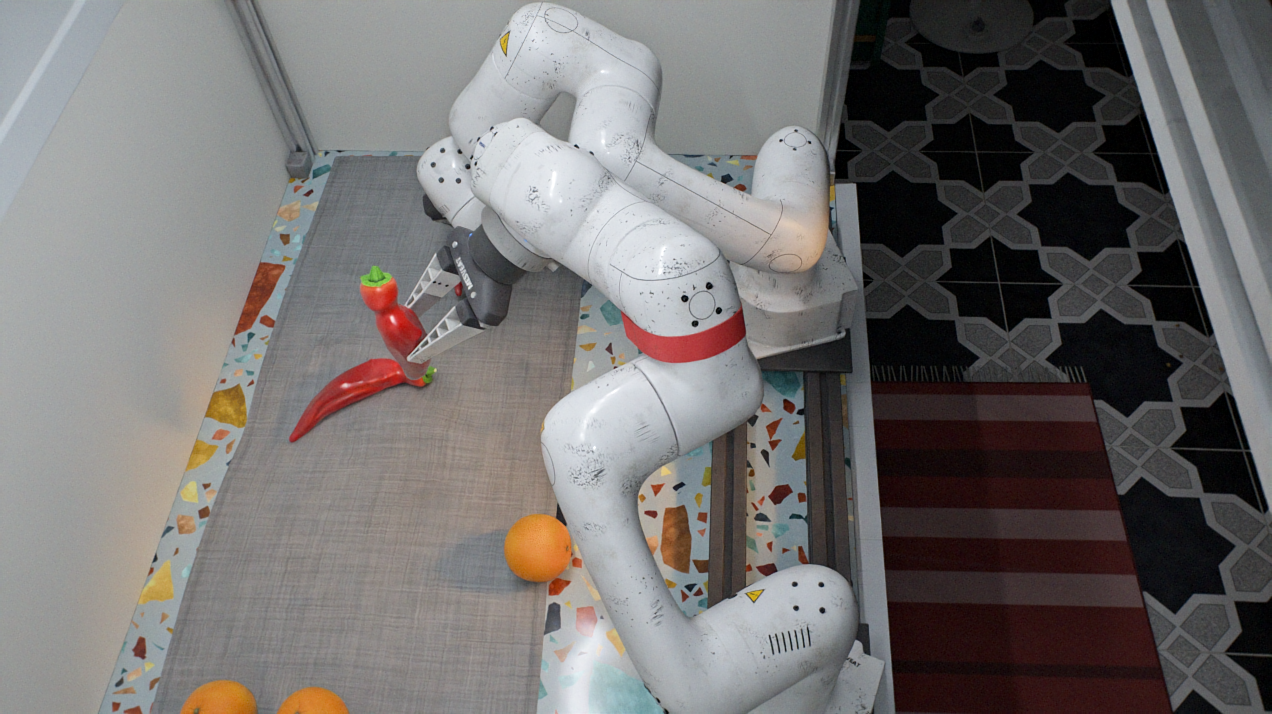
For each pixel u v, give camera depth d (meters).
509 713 1.055
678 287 0.688
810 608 0.762
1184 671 1.765
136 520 1.141
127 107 1.100
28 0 0.314
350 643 1.107
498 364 1.306
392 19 1.344
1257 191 0.264
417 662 1.091
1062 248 2.311
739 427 1.188
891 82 2.655
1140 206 2.368
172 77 1.188
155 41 1.150
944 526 1.937
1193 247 0.287
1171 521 1.923
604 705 1.055
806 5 1.279
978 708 1.744
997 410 2.074
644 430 0.716
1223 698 1.736
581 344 1.318
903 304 2.246
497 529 1.174
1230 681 1.751
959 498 1.968
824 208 1.011
